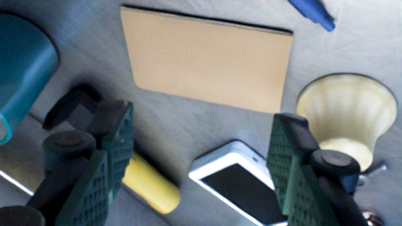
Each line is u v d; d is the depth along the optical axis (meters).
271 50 0.310
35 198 0.104
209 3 0.300
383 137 0.354
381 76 0.307
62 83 0.422
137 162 0.456
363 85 0.308
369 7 0.268
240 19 0.303
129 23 0.329
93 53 0.375
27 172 0.465
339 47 0.298
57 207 0.098
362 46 0.292
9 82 0.330
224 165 0.419
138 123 0.439
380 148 0.366
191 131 0.424
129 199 0.567
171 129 0.431
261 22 0.300
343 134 0.297
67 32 0.363
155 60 0.353
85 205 0.099
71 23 0.354
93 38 0.360
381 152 0.369
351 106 0.307
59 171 0.109
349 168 0.119
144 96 0.402
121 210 0.552
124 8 0.319
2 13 0.362
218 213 0.545
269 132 0.391
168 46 0.336
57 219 0.089
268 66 0.323
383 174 0.380
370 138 0.302
